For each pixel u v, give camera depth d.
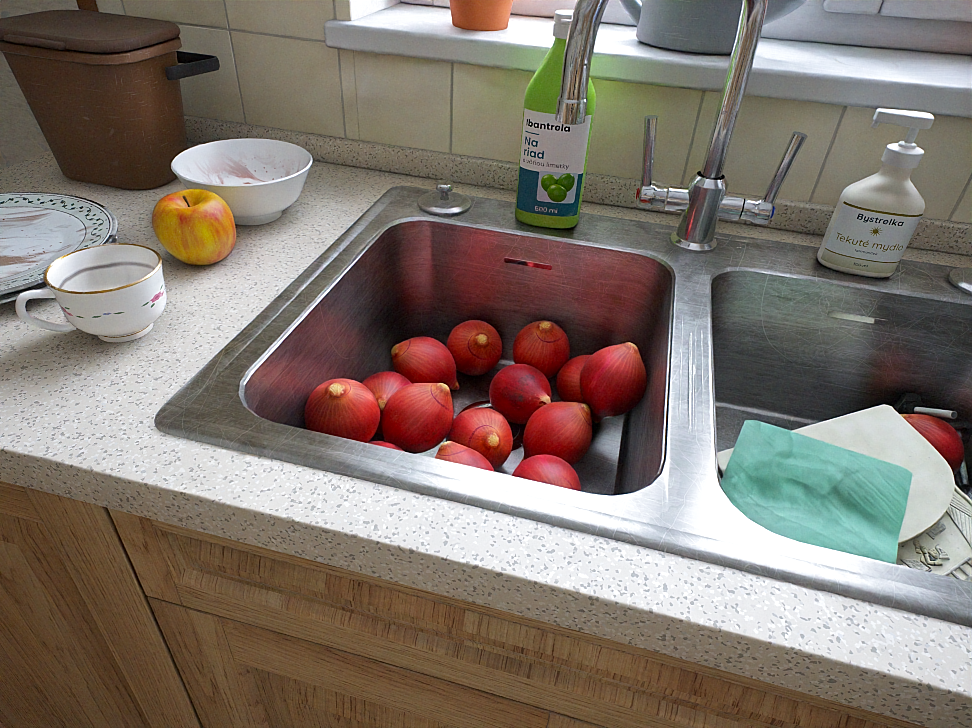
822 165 0.771
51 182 0.810
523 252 0.775
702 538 0.413
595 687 0.477
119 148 0.767
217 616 0.557
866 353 0.735
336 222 0.763
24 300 0.501
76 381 0.509
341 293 0.667
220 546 0.504
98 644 0.667
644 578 0.390
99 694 0.733
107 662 0.687
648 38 0.775
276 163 0.794
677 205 0.727
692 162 0.804
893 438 0.619
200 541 0.507
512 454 0.722
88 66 0.707
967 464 0.732
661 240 0.763
